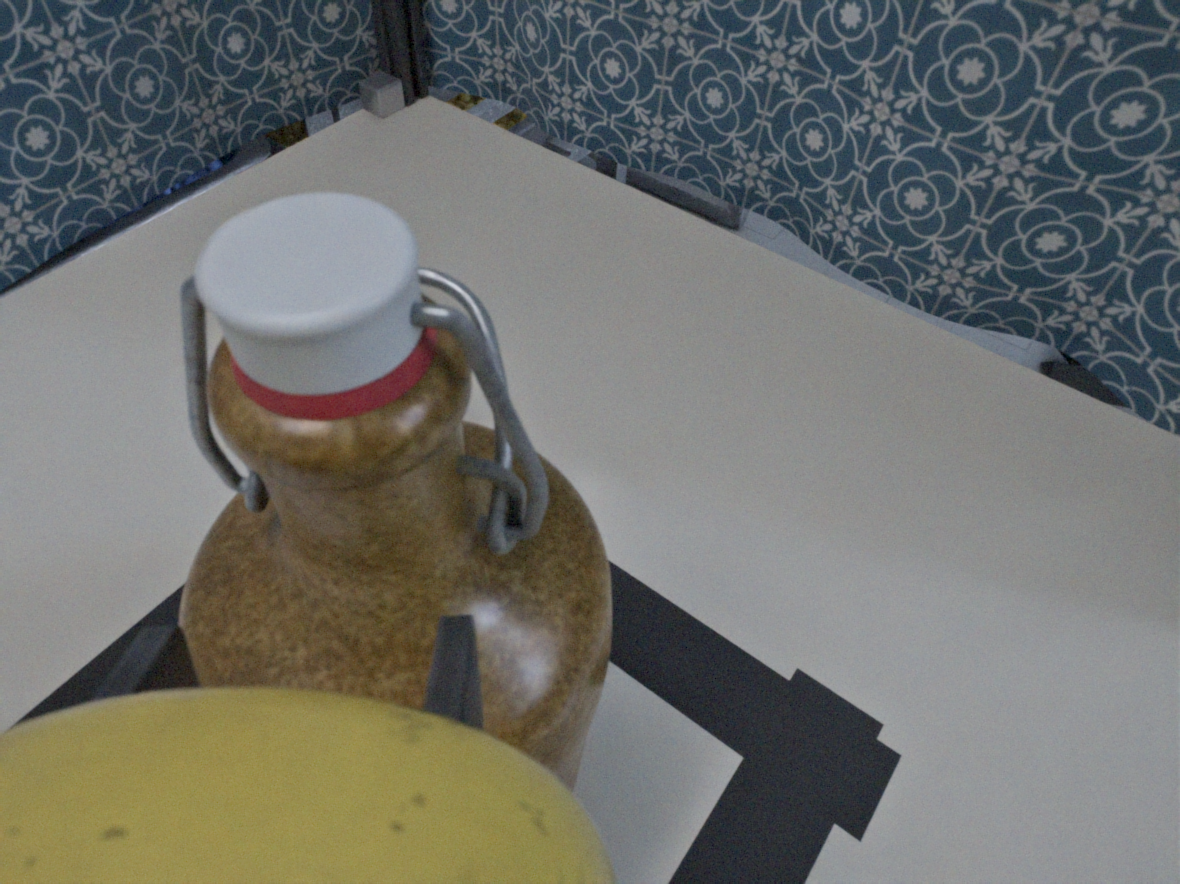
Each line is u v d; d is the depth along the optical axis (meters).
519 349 0.359
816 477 0.320
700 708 0.258
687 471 0.319
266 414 0.100
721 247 0.412
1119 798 0.247
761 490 0.315
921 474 0.324
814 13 0.349
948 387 0.356
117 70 0.372
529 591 0.145
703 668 0.267
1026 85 0.302
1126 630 0.283
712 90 0.403
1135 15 0.272
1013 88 0.305
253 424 0.100
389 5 0.441
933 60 0.318
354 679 0.132
